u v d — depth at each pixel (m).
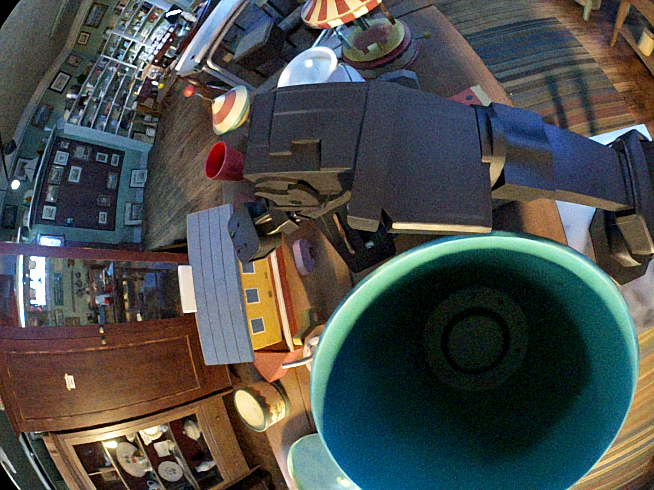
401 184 0.093
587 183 0.093
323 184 0.121
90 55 2.060
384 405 0.292
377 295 0.242
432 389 0.348
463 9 1.007
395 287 0.263
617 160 0.090
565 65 0.727
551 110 0.814
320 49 0.281
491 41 0.941
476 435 0.251
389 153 0.093
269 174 0.102
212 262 0.421
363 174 0.093
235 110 0.532
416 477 0.198
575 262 0.124
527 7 0.774
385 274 0.200
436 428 0.283
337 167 0.095
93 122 2.436
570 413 0.151
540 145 0.091
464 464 0.206
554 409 0.183
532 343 0.289
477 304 0.347
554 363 0.229
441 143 0.092
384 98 0.093
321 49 0.280
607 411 0.094
